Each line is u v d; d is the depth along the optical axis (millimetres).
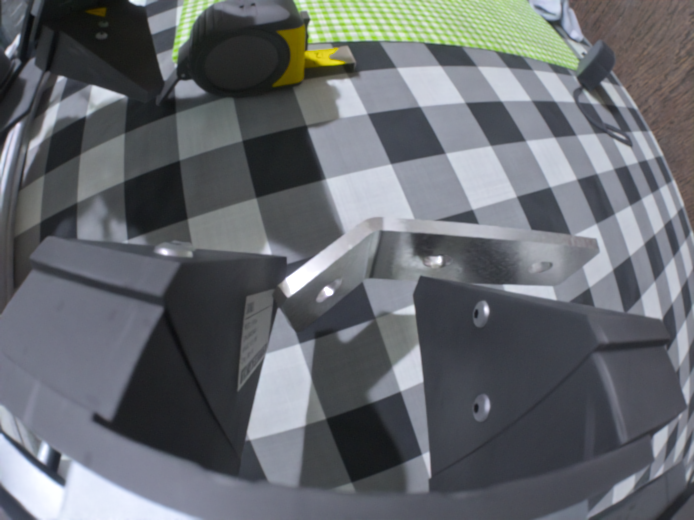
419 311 116
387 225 104
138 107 184
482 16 265
